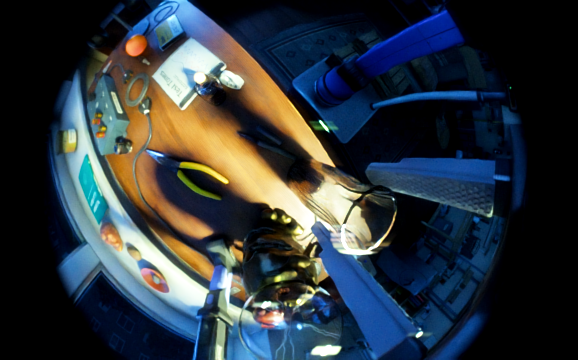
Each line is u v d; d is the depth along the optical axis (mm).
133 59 145
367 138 1233
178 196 267
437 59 543
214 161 267
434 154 1523
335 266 71
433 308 874
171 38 155
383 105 769
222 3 559
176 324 236
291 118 274
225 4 590
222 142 261
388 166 100
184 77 202
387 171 98
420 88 742
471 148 1559
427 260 1389
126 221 197
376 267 1781
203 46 196
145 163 233
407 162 82
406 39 167
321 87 676
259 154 280
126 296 165
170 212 270
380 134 1250
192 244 298
